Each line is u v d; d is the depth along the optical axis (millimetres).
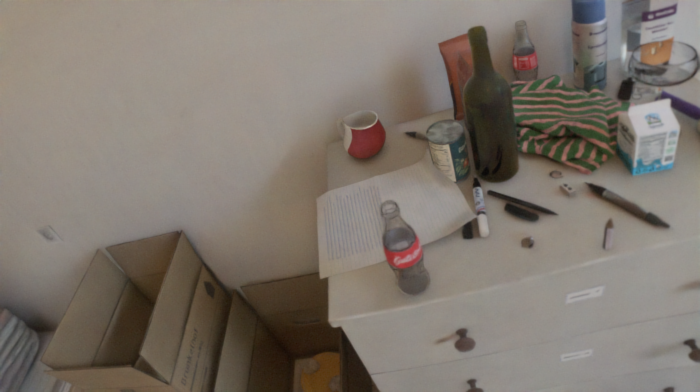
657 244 463
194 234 1227
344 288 623
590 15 667
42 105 1011
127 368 826
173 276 1053
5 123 1055
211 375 1077
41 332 1612
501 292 525
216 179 1098
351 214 755
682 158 544
